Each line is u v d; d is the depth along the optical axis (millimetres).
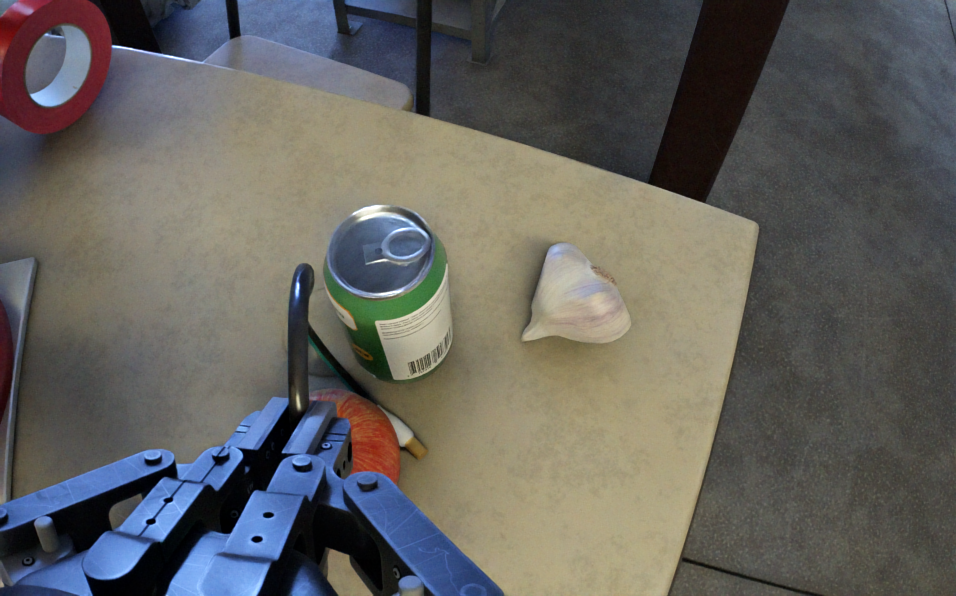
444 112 1517
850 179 1461
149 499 131
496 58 1609
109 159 510
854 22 1777
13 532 117
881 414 1181
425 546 134
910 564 1033
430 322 353
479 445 404
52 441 392
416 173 500
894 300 1305
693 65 820
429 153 509
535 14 1698
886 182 1463
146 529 120
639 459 400
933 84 1666
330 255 334
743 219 487
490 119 1508
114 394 411
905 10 1849
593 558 371
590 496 389
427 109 952
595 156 1462
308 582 120
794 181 1449
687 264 466
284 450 170
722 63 797
